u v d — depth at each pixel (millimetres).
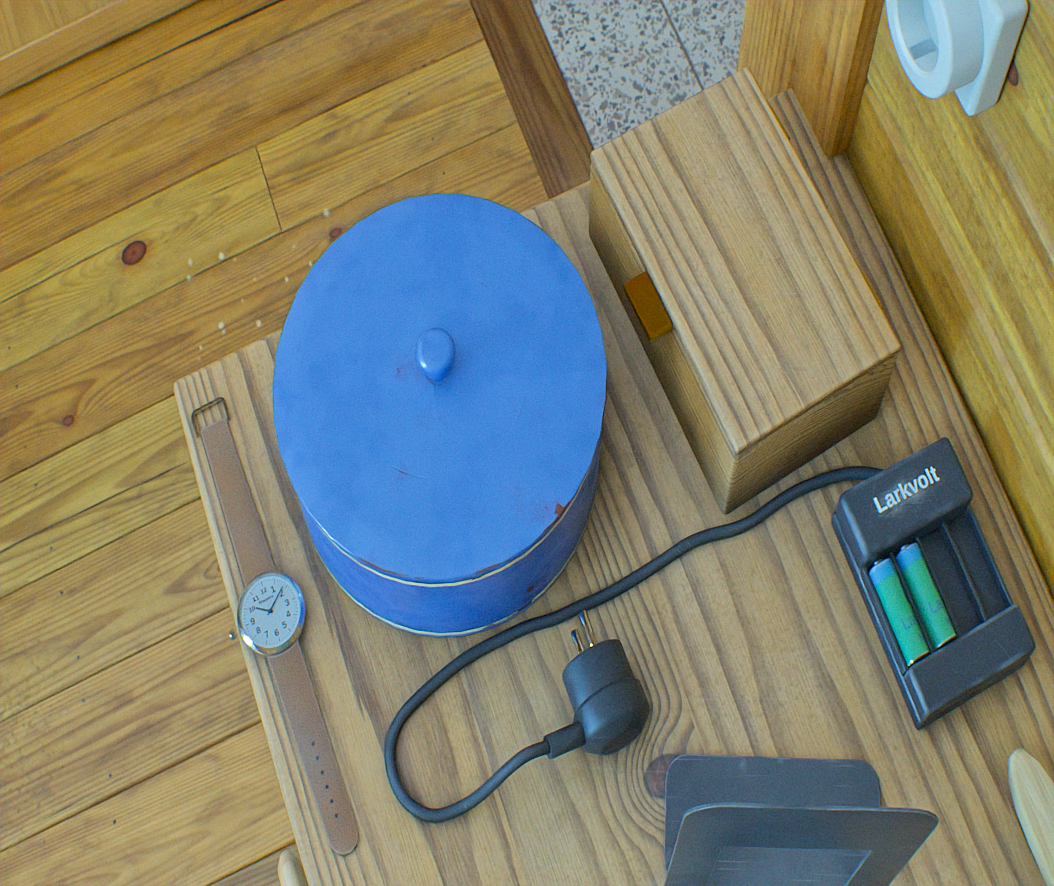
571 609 811
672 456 849
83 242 1879
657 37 1969
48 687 1666
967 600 800
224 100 1952
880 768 781
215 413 866
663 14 1983
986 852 762
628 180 831
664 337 825
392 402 773
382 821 778
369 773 787
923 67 714
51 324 1837
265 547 830
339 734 796
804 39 896
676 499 839
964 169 782
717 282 806
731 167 832
